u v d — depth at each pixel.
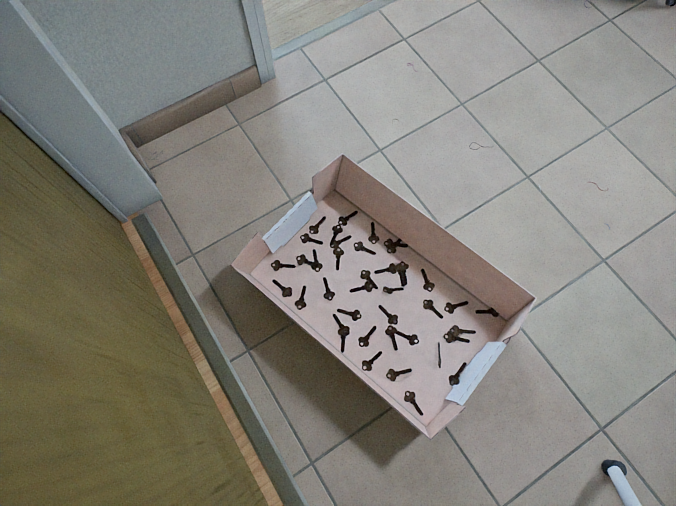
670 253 1.002
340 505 0.827
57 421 0.349
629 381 0.907
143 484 0.420
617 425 0.878
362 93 1.148
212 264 0.986
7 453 0.281
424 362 0.914
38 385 0.353
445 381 0.901
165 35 0.906
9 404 0.309
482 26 1.226
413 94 1.148
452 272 0.960
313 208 1.013
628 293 0.970
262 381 0.902
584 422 0.880
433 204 1.040
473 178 1.065
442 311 0.950
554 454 0.860
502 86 1.157
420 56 1.191
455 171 1.071
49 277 0.487
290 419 0.878
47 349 0.396
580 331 0.941
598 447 0.865
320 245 1.000
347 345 0.924
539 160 1.083
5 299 0.380
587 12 1.244
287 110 1.128
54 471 0.313
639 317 0.952
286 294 0.958
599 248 1.005
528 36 1.214
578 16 1.239
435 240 0.931
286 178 1.061
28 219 0.526
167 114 1.054
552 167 1.076
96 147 0.820
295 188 1.052
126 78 0.935
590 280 0.979
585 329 0.942
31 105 0.691
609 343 0.933
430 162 1.079
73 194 0.777
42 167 0.699
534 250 1.003
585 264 0.992
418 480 0.842
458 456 0.857
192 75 1.020
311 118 1.120
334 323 0.940
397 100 1.141
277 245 0.982
